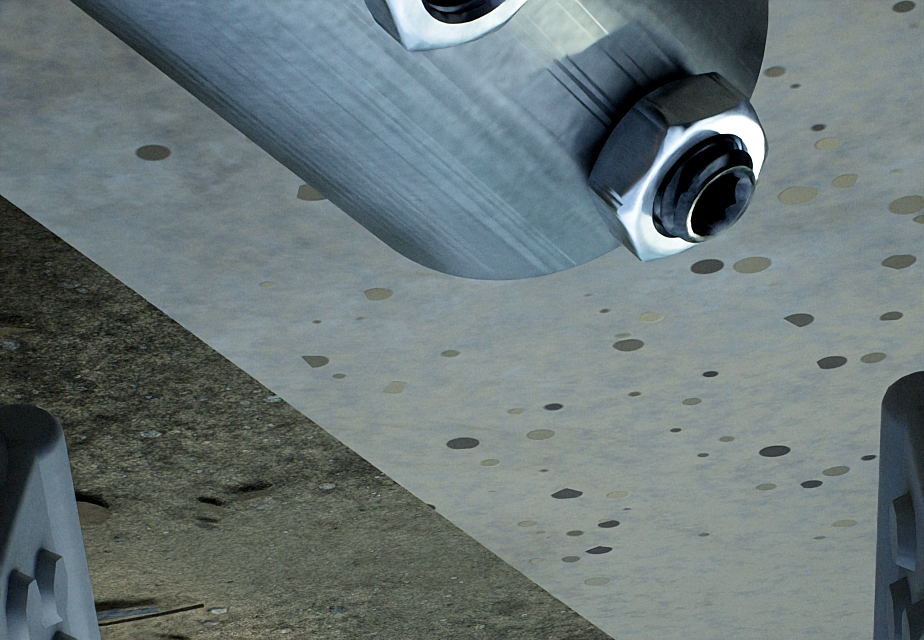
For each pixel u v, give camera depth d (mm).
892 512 105
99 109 244
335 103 172
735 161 186
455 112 176
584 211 192
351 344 299
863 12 243
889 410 106
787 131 263
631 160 184
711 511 361
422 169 182
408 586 2798
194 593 2737
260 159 256
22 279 2037
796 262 291
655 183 184
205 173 258
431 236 193
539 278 287
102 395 2254
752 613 407
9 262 2008
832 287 298
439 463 336
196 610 2785
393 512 2592
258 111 175
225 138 252
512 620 2934
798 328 307
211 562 2660
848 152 268
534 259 196
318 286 284
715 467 346
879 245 289
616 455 339
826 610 409
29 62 235
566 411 324
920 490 102
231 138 252
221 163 256
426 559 2729
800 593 399
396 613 2868
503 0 161
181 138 251
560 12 174
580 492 350
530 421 326
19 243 1981
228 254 275
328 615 2850
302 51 165
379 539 2658
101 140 250
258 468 2448
